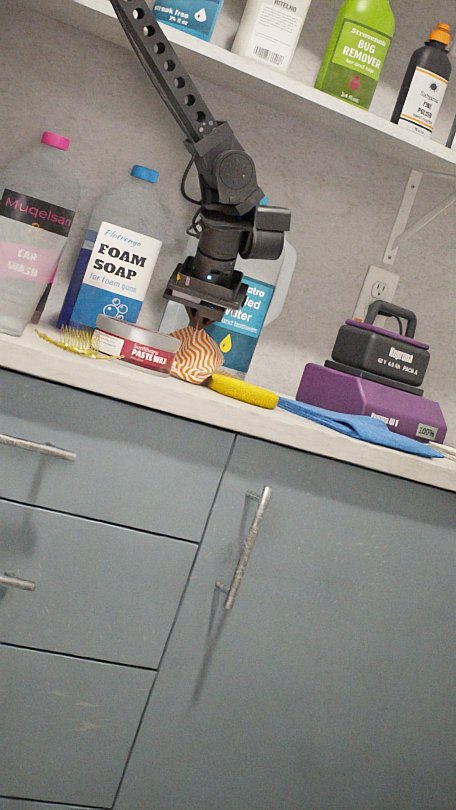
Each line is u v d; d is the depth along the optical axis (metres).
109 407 1.933
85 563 1.966
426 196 2.744
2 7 2.276
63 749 2.013
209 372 2.181
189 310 2.203
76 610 1.975
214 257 2.134
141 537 1.999
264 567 2.107
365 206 2.683
